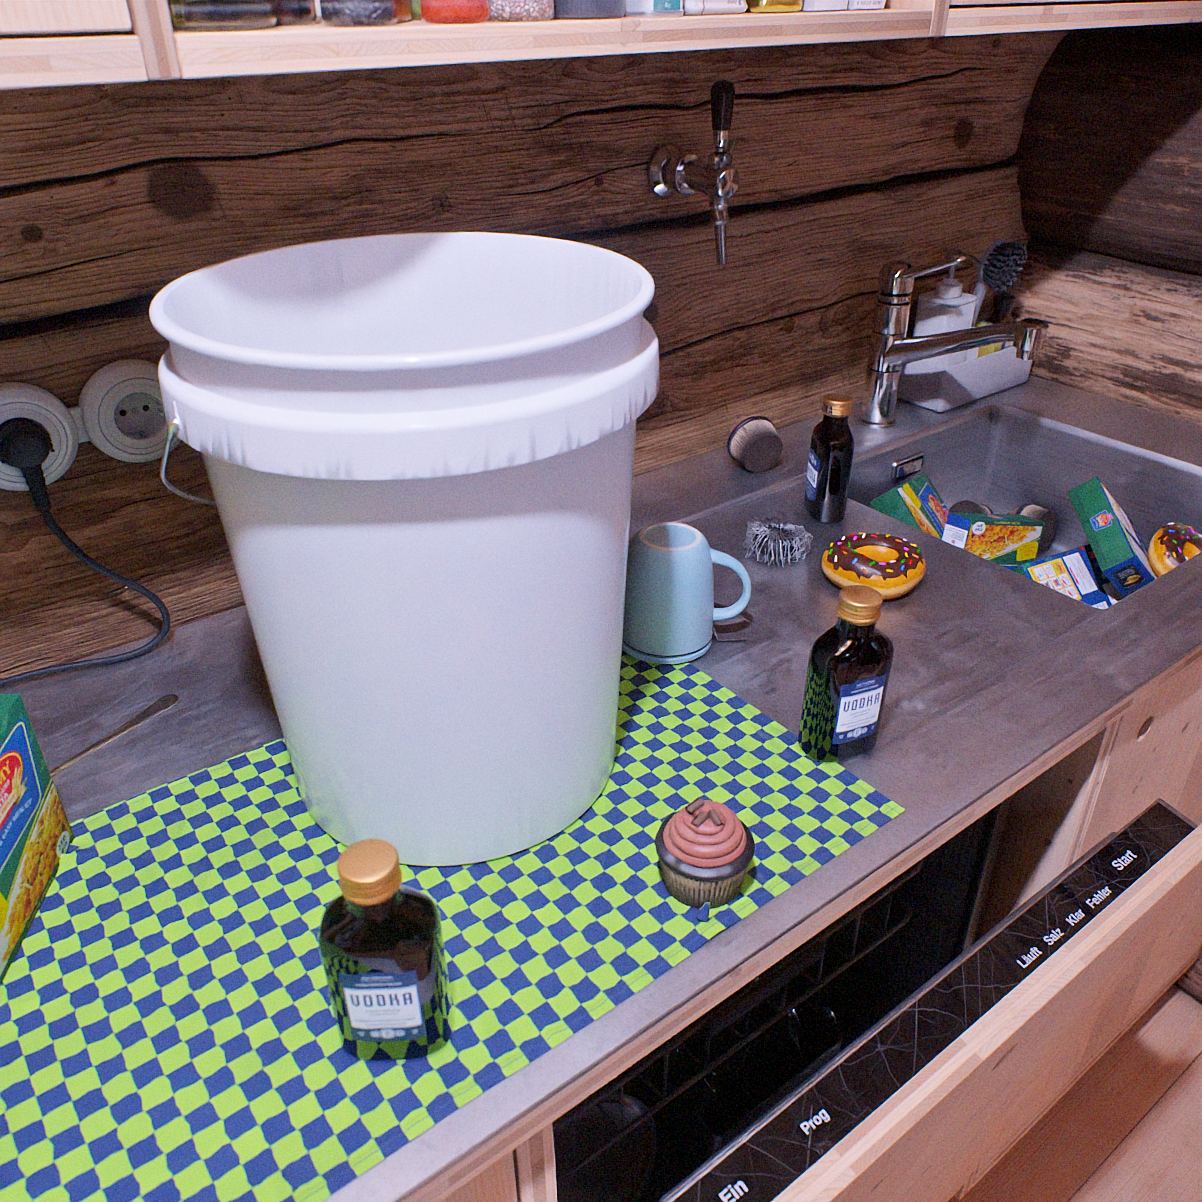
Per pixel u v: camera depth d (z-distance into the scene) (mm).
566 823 731
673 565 869
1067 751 842
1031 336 1174
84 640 933
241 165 843
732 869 653
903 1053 676
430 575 570
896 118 1295
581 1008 608
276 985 623
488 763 658
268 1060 580
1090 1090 1542
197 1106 557
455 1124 548
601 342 556
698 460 1303
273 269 700
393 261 744
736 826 666
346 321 749
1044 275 1544
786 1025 1169
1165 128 1318
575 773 713
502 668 621
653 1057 872
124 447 857
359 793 676
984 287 1410
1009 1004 675
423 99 918
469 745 645
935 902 1117
